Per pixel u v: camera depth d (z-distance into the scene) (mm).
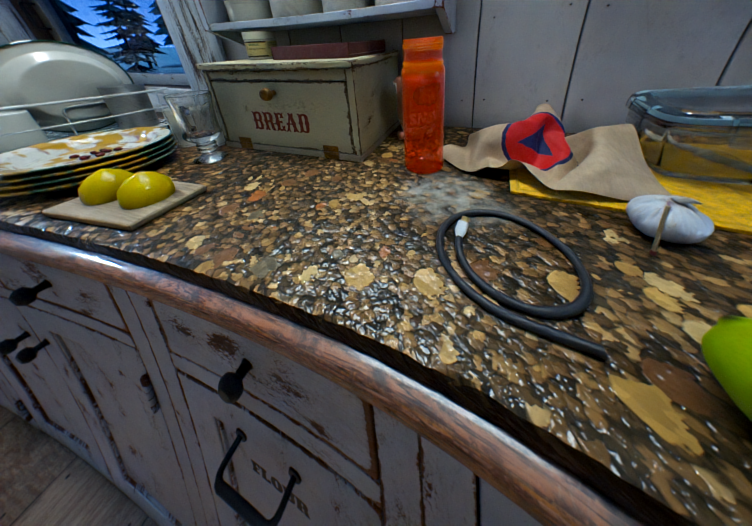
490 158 461
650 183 364
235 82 574
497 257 282
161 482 723
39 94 686
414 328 222
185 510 670
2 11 1208
